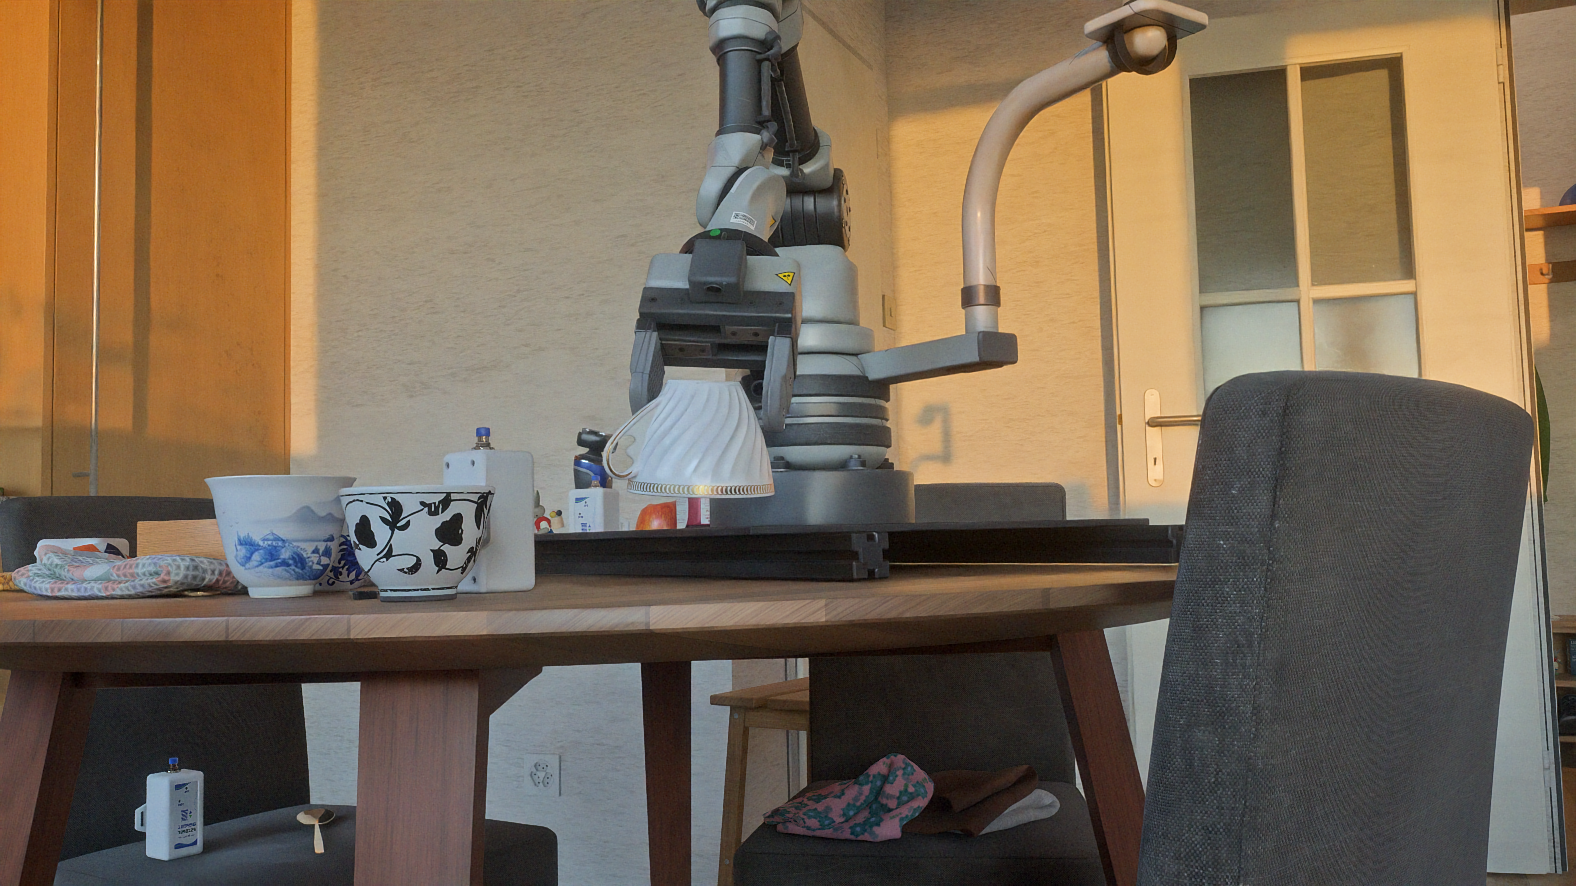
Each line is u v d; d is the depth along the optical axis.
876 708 1.807
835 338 1.112
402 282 3.042
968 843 1.403
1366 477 0.586
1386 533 0.605
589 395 2.821
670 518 1.609
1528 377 3.028
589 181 2.852
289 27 3.217
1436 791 0.694
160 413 2.811
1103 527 1.072
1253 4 3.332
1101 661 1.205
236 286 3.019
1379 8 3.124
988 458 3.540
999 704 1.781
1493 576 0.737
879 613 0.654
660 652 0.660
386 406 3.040
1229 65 3.201
